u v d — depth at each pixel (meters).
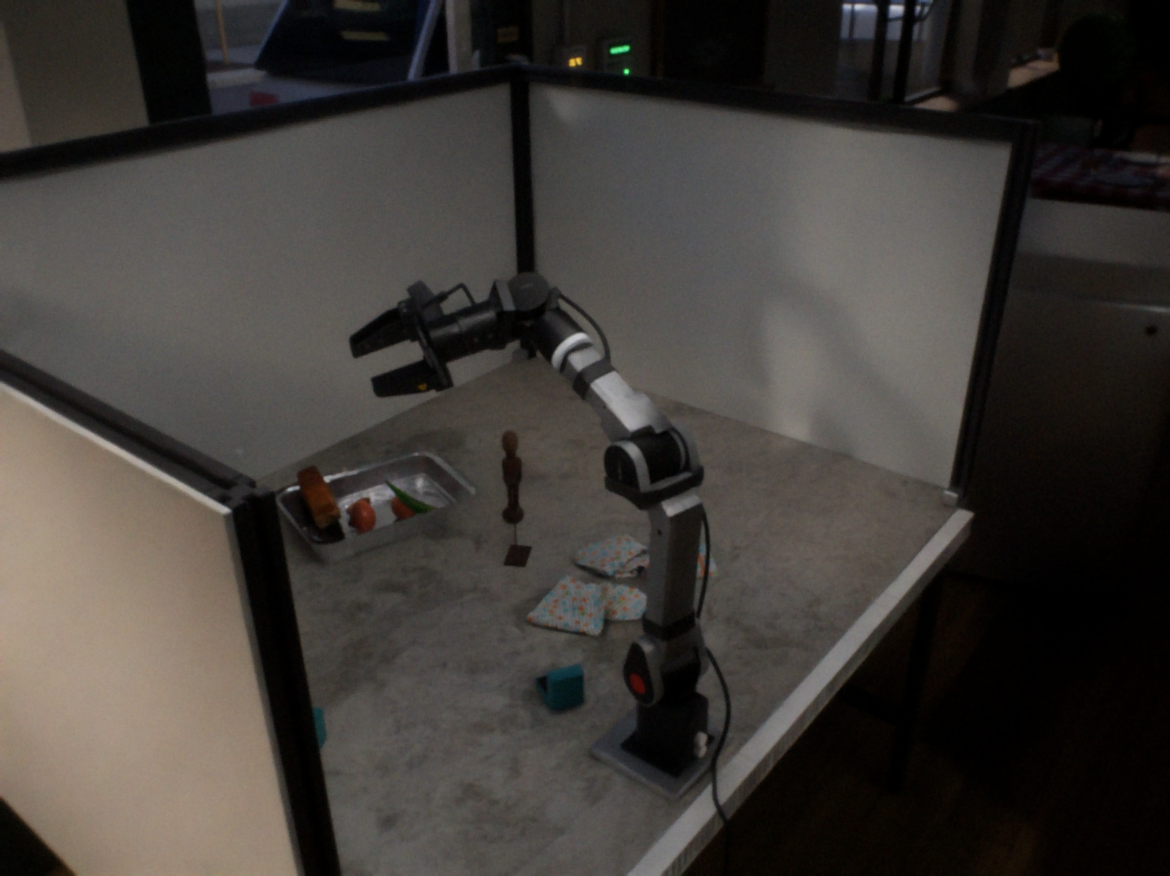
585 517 1.845
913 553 1.737
